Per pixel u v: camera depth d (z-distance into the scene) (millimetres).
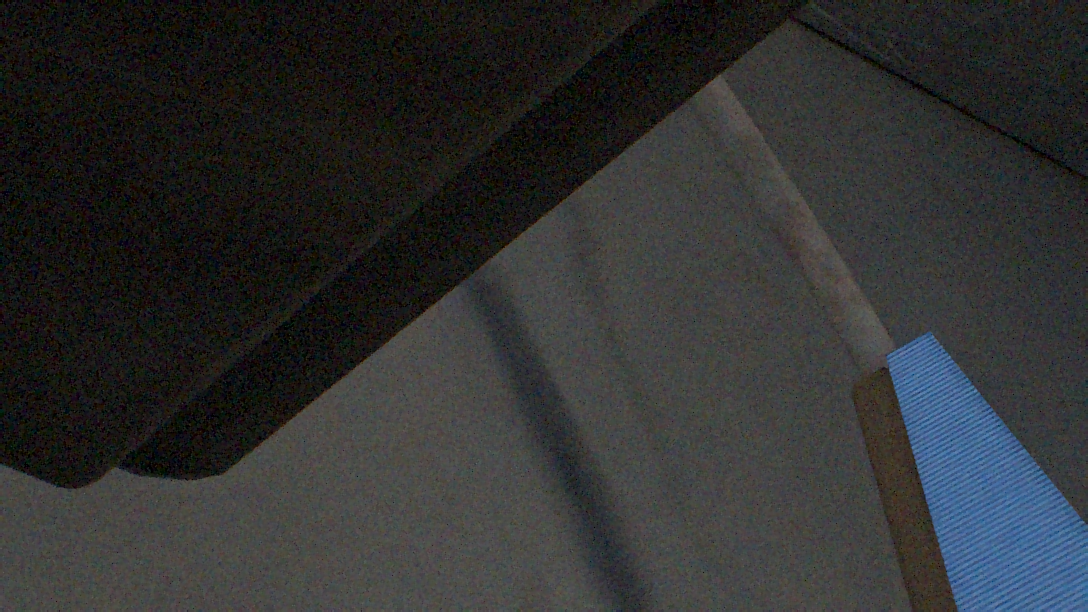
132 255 192
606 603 388
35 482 335
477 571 375
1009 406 468
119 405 209
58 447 214
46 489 336
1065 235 500
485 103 177
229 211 187
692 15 181
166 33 172
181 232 190
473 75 174
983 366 468
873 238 464
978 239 483
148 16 170
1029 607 86
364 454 371
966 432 97
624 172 430
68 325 200
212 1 169
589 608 386
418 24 170
